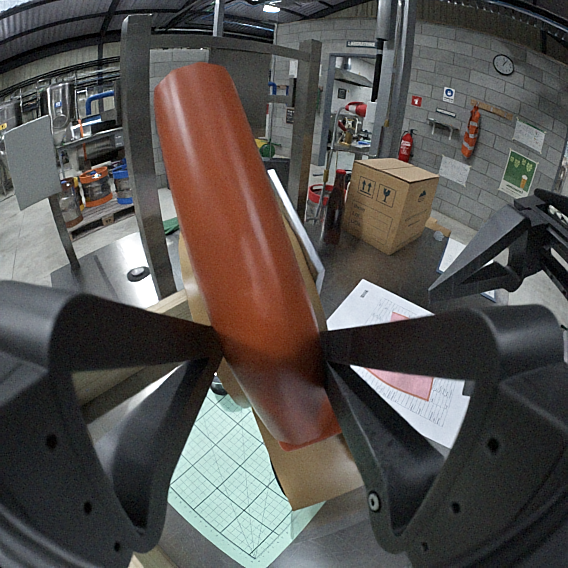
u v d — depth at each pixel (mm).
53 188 659
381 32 679
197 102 62
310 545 231
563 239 90
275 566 202
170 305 431
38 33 2239
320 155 4434
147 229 538
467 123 2511
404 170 741
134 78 337
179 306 439
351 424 59
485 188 2753
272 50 501
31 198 602
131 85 342
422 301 634
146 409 53
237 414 389
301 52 558
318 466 132
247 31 7417
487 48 1685
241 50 457
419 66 2510
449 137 2787
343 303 612
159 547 196
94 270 922
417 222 828
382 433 52
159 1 3837
